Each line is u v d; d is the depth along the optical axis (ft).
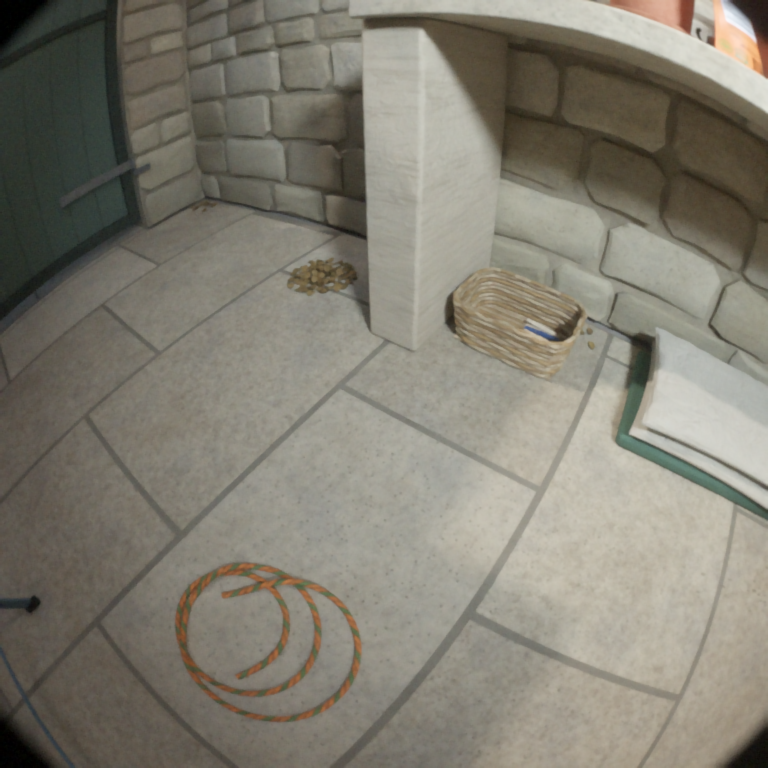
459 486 1.917
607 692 1.149
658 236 2.102
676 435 1.718
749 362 2.040
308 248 3.471
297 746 1.071
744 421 1.678
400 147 1.726
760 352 1.940
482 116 1.966
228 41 2.821
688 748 0.753
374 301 2.461
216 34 2.816
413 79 1.451
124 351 2.611
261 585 1.527
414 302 2.287
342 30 2.302
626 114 1.715
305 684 1.277
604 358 2.518
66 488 1.815
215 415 2.214
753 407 1.741
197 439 2.098
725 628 1.191
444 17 1.191
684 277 2.118
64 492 1.795
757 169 1.311
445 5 1.056
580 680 1.219
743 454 1.554
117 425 2.149
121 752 0.840
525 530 1.744
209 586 1.548
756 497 1.519
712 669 1.053
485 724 1.138
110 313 2.963
